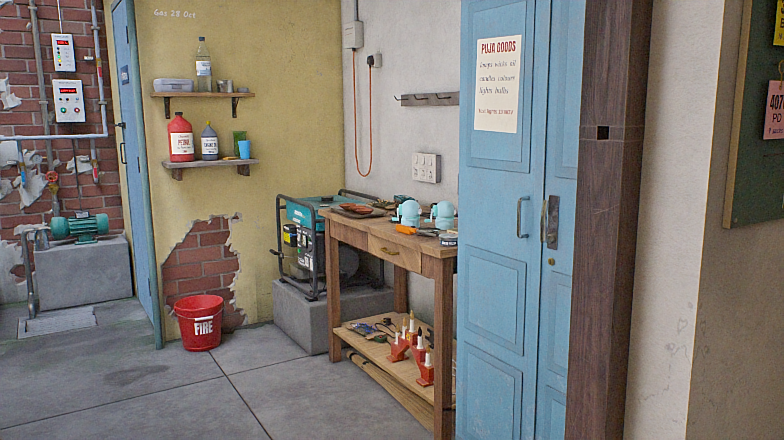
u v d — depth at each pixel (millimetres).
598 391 994
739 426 1004
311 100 3520
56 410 2536
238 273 3446
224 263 3401
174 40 3072
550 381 1651
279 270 3480
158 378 2833
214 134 3129
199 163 3049
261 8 3282
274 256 3548
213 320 3138
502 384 1824
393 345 2565
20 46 3801
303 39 3437
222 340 3299
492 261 1809
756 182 888
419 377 2400
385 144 3238
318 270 3051
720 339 928
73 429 2383
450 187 2758
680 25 855
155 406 2564
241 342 3268
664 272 919
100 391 2706
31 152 3922
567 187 1525
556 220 1564
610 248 943
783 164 922
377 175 3351
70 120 3931
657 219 920
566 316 1563
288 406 2555
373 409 2522
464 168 1890
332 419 2444
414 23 2876
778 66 849
